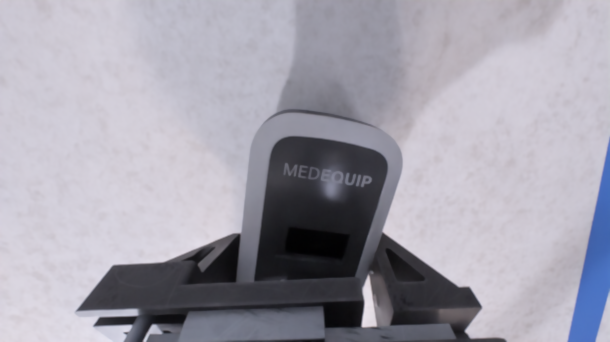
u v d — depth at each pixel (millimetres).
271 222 92
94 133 130
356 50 125
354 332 62
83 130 129
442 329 61
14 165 133
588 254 183
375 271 106
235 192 147
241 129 134
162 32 116
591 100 142
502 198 161
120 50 118
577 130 148
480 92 136
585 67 135
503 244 174
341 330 63
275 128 82
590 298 199
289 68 126
